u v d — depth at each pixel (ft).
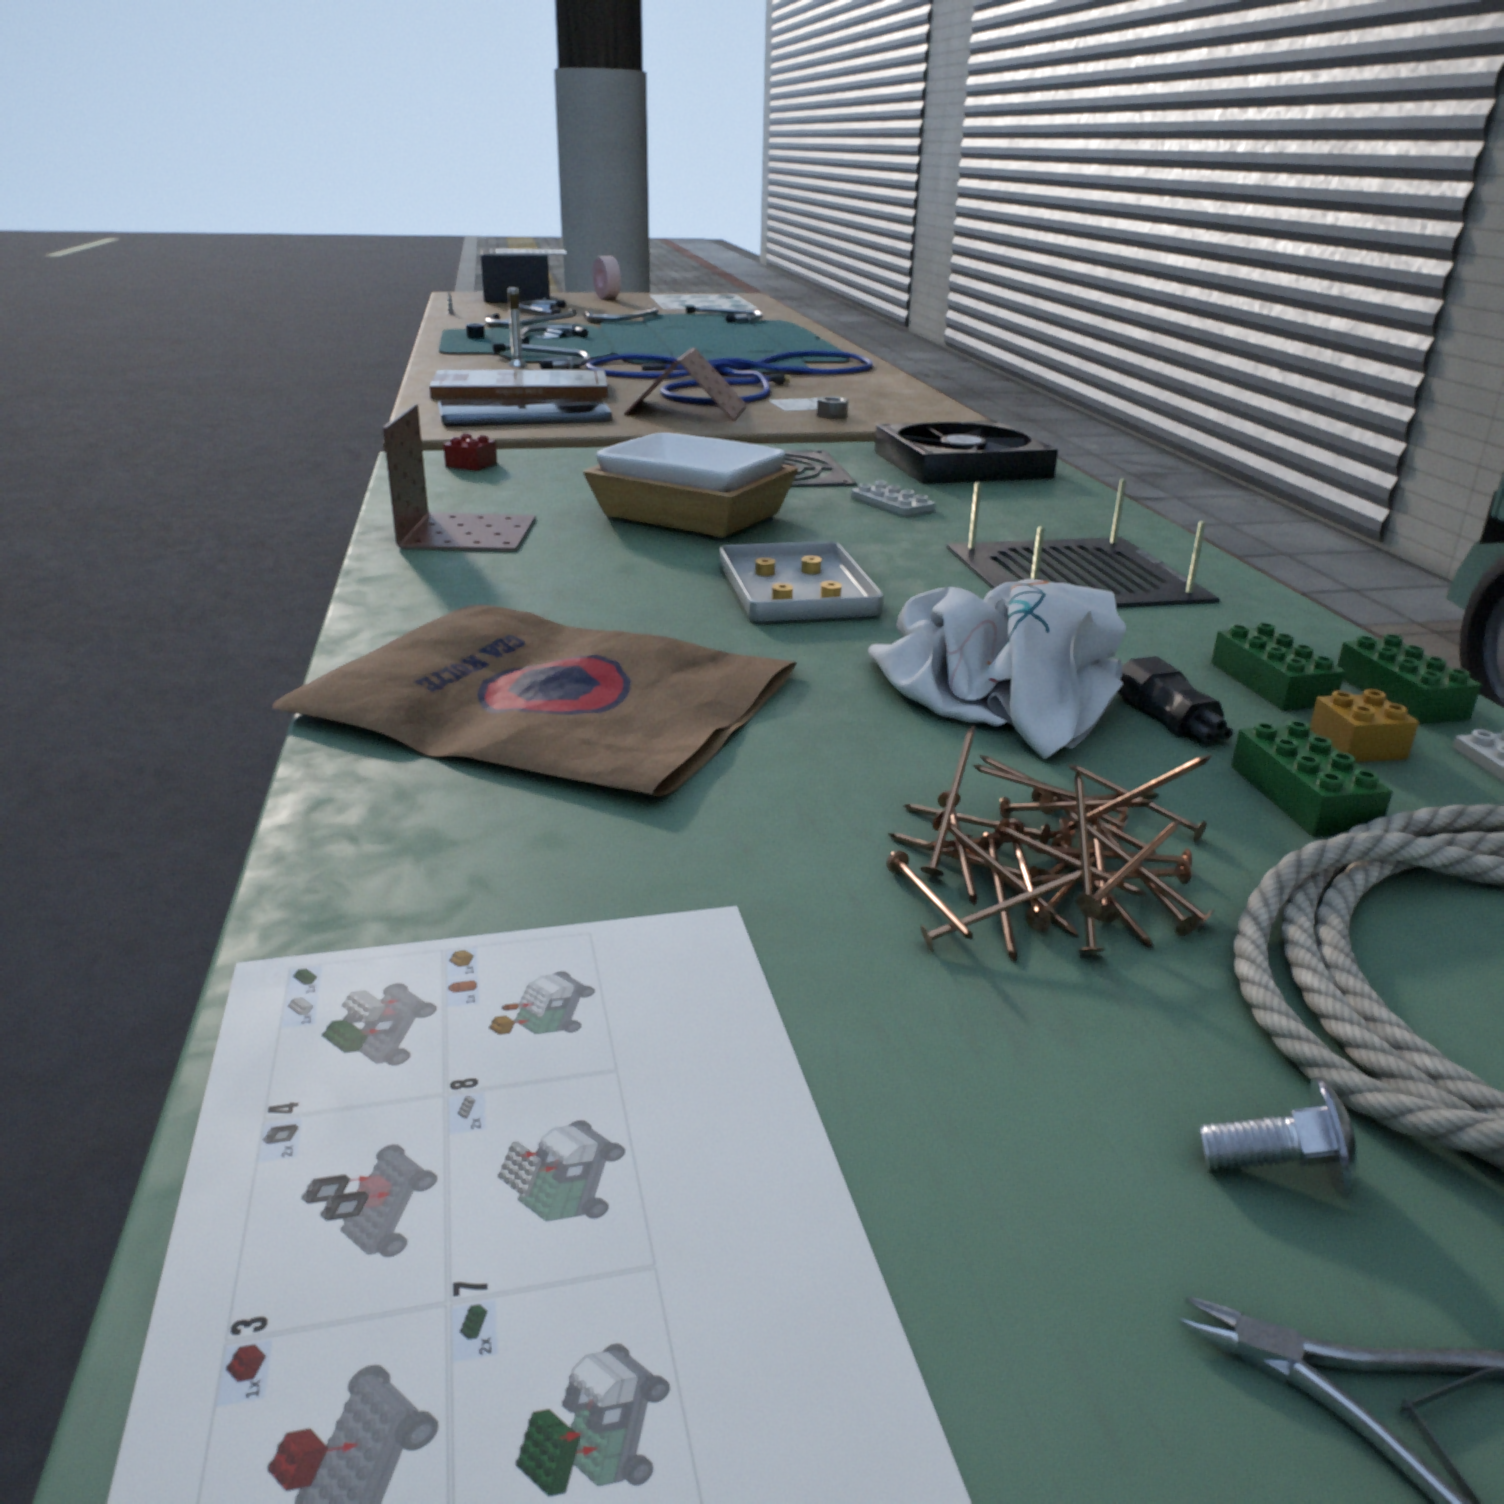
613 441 3.733
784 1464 0.836
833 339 5.704
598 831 1.598
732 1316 0.940
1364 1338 0.938
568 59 10.224
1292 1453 0.853
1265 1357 0.904
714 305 6.768
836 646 2.208
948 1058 1.215
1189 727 1.882
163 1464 0.825
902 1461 0.839
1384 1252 1.012
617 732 1.847
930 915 1.441
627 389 4.436
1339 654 2.231
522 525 2.818
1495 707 2.031
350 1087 1.156
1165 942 1.403
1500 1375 0.904
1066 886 1.472
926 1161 1.091
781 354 5.078
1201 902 1.480
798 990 1.307
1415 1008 1.305
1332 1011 1.248
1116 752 1.845
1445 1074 1.166
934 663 1.987
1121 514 3.061
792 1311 0.945
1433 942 1.416
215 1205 1.025
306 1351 0.904
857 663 2.138
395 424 2.613
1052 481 3.350
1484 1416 0.882
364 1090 1.152
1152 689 1.948
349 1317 0.931
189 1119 1.116
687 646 2.116
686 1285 0.964
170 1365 0.892
